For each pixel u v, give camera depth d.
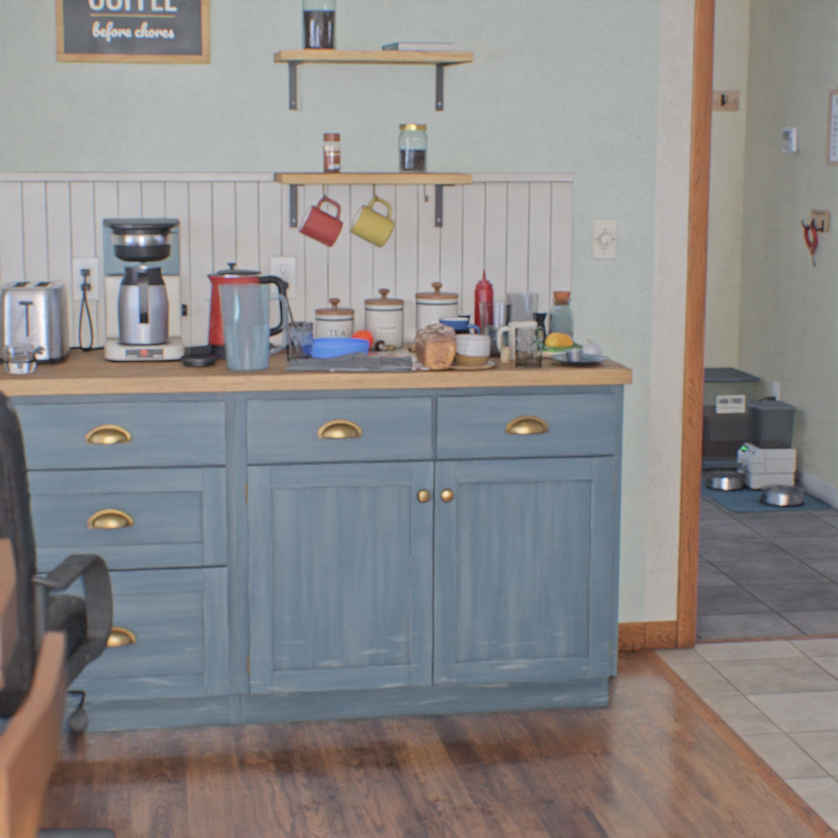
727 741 4.338
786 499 7.061
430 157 4.785
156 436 4.199
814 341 7.261
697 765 4.175
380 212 4.777
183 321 4.737
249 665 4.336
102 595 3.502
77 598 3.554
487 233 4.835
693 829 3.791
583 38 4.801
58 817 3.839
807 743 4.330
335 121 4.727
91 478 4.190
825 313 7.139
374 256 4.794
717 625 5.366
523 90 4.797
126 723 4.399
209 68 4.650
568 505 4.406
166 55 4.609
